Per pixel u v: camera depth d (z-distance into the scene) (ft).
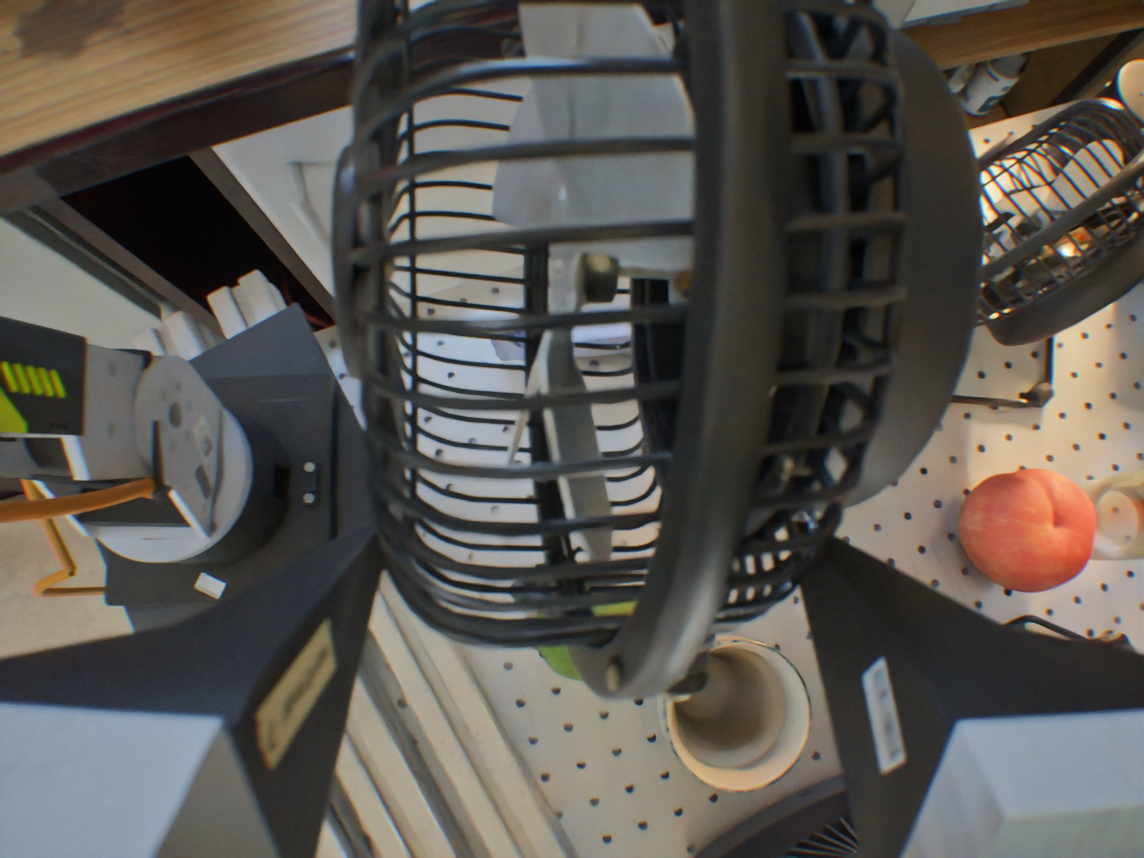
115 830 0.198
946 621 0.302
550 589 0.579
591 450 0.491
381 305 0.296
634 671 0.350
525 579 0.324
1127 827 0.204
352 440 1.505
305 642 0.310
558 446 0.357
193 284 2.290
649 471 1.660
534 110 0.598
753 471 0.261
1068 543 1.402
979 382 1.721
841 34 0.356
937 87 0.385
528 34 0.430
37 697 0.251
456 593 0.349
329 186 1.766
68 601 3.802
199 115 1.314
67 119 1.283
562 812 1.535
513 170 0.621
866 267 0.342
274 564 1.403
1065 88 3.683
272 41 1.323
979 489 1.535
